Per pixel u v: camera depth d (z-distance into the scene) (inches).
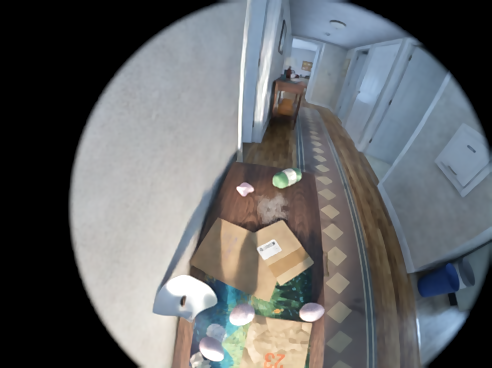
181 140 12.38
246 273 17.47
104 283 4.51
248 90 50.90
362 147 90.26
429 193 37.85
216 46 10.77
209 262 17.28
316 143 85.62
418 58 34.68
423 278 37.61
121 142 5.43
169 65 6.51
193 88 10.98
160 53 5.08
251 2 10.27
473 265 28.03
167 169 11.29
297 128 95.77
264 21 28.19
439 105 28.66
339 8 31.13
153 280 9.81
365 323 30.39
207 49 9.67
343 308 33.11
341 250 44.45
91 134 3.22
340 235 47.90
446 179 30.49
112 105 3.83
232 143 30.41
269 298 16.01
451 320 28.00
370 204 60.64
